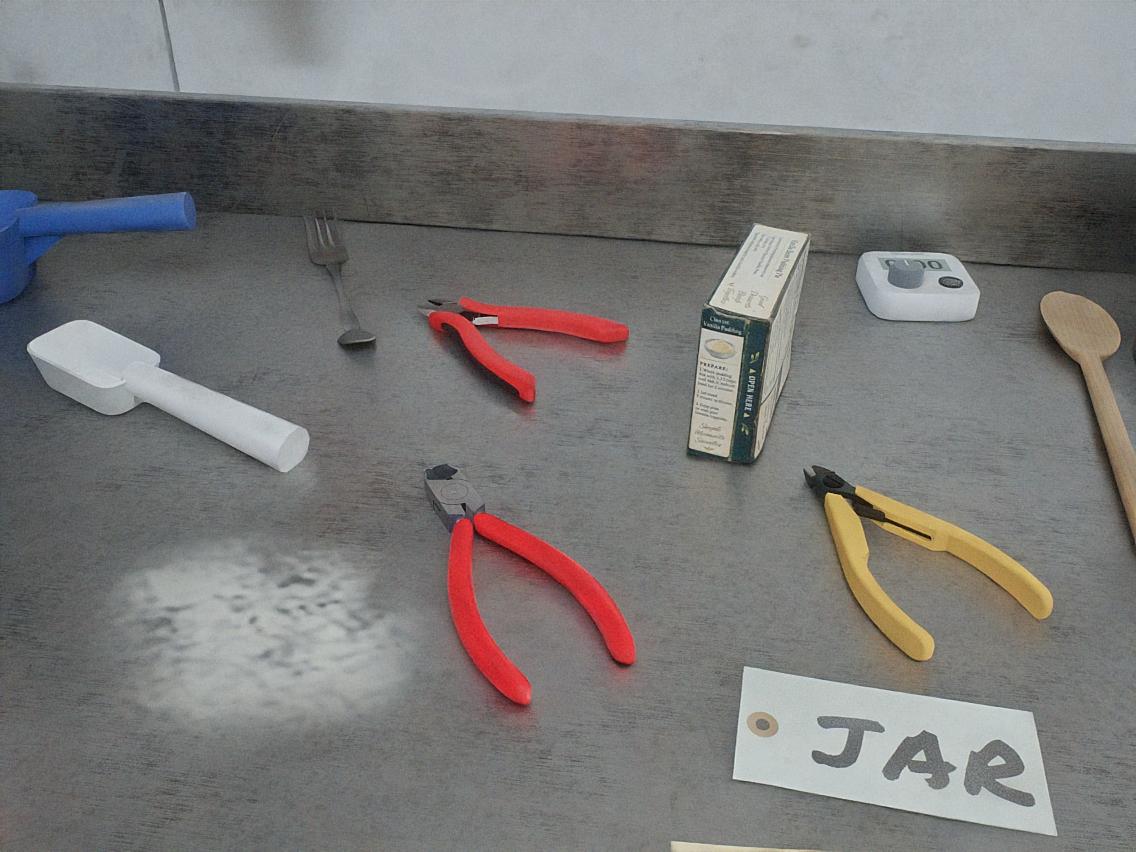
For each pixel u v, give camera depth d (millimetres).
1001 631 444
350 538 490
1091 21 687
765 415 538
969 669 426
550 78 754
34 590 457
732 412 527
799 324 680
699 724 399
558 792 372
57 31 785
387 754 385
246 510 506
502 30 741
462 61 756
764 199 761
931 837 359
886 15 702
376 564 475
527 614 449
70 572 467
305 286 716
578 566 459
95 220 676
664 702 408
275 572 469
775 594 462
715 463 546
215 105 779
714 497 521
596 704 407
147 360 584
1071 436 573
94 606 449
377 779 376
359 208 807
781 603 457
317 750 386
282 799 368
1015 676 423
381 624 442
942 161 729
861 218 758
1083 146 714
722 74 736
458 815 364
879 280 691
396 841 355
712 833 359
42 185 834
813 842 357
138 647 429
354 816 363
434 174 785
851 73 724
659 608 453
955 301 675
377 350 642
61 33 785
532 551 470
